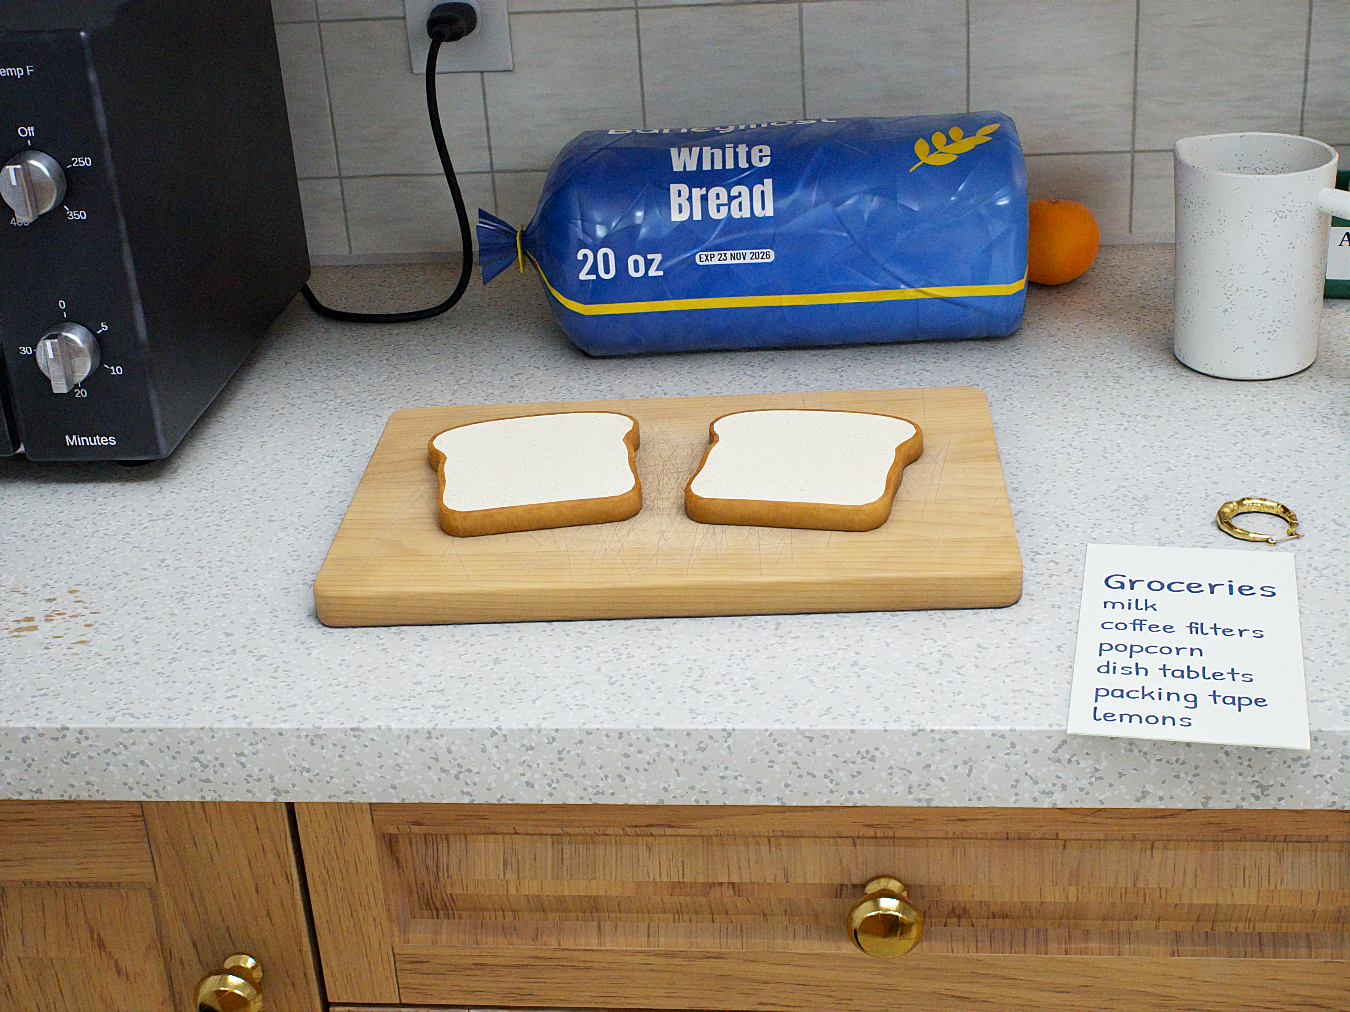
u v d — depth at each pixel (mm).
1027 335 1225
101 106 1013
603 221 1183
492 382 1212
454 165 1395
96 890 984
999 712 844
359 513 1012
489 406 1127
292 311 1349
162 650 939
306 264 1343
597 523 984
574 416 1073
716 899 940
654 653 907
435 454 1045
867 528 957
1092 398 1133
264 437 1159
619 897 945
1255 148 1159
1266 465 1041
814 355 1218
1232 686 849
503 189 1398
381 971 977
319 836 946
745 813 915
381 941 969
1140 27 1304
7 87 1011
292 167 1315
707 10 1329
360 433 1155
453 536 982
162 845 958
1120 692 851
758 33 1332
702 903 944
